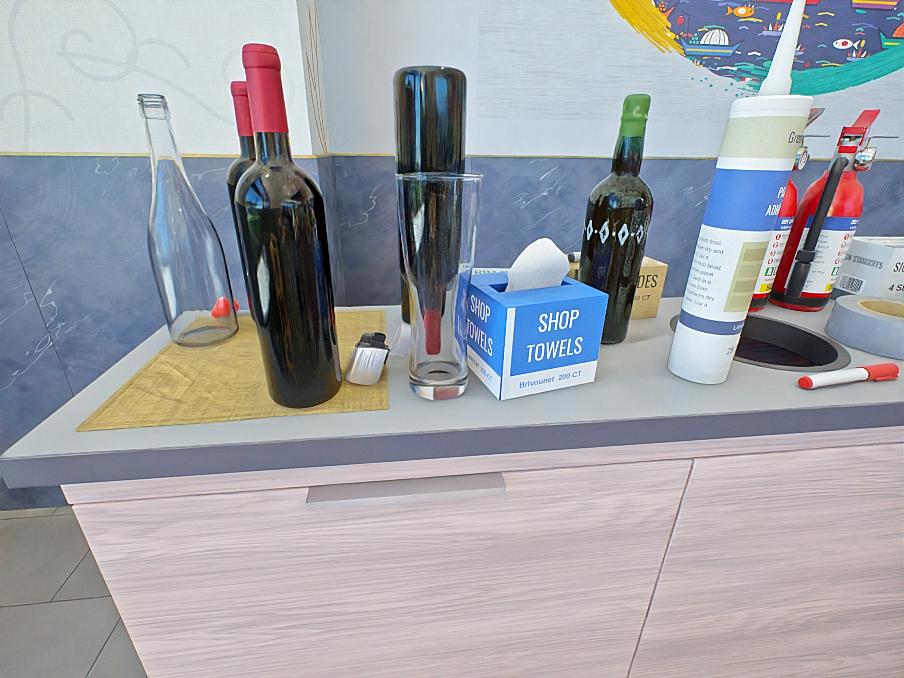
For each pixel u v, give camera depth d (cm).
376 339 45.5
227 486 42.0
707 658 65.1
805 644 66.9
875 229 174.1
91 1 91.5
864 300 61.2
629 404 44.3
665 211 160.5
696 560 55.4
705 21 137.9
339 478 43.3
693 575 56.5
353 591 50.1
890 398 46.0
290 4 95.7
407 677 58.0
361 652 54.7
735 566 56.8
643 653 62.5
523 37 133.7
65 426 39.8
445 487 43.5
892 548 59.5
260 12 95.7
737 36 140.7
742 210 41.0
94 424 39.9
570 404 44.2
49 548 125.2
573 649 60.0
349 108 135.8
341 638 53.2
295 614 50.5
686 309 47.7
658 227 162.7
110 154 101.9
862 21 143.4
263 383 47.1
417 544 48.3
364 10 126.2
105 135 101.4
